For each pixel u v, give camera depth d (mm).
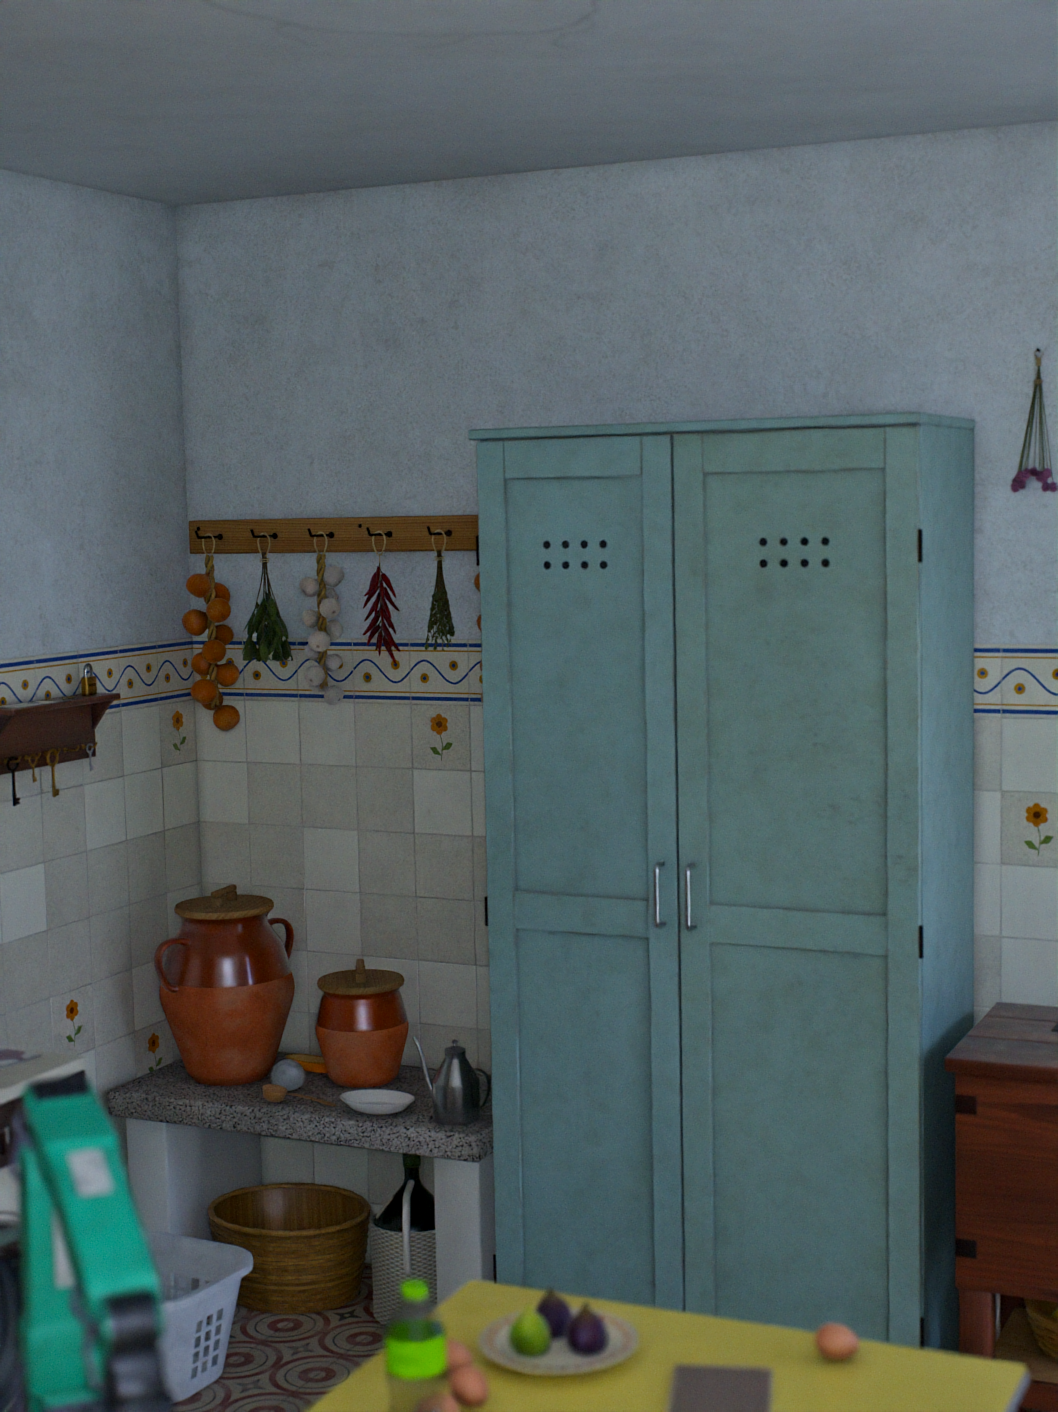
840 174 4172
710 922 3954
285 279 4740
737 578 3869
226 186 4568
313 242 4700
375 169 4383
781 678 3852
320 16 3015
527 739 4088
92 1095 2143
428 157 4248
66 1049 4535
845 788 3821
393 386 4650
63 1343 2161
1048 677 4094
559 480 4003
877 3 3010
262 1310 4619
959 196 4077
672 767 3954
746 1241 3997
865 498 3750
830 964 3868
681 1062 4021
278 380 4775
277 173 4407
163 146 4054
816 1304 3949
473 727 4647
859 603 3775
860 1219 3894
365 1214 4662
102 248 4594
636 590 3958
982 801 4175
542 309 4478
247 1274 4606
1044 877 4137
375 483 4695
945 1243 4025
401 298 4619
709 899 3957
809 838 3861
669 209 4333
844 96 3700
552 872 4094
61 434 4476
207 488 4887
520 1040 4162
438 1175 4344
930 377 4137
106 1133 2057
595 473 3961
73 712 4505
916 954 3788
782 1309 3980
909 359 4151
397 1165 4849
